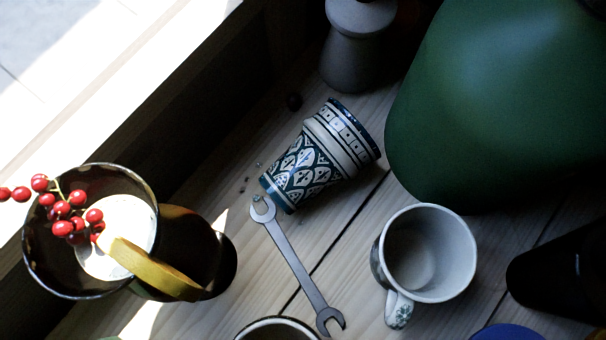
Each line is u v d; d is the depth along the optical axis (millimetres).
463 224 348
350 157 391
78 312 414
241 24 352
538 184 317
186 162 509
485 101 268
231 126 555
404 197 453
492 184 329
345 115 387
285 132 472
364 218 446
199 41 321
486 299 424
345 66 435
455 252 367
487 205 390
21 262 356
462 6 286
